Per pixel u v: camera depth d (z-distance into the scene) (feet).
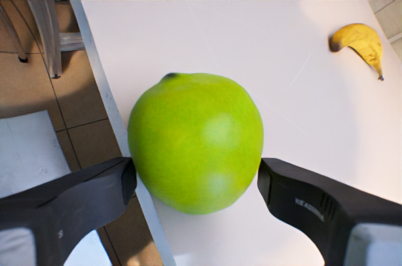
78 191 0.263
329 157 0.745
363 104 1.045
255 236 0.498
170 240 0.404
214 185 0.278
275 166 0.336
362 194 0.244
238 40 0.692
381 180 0.899
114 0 0.506
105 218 0.300
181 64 0.546
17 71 2.540
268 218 0.533
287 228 0.553
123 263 2.476
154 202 0.411
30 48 2.685
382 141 1.030
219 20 0.676
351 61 1.144
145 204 0.454
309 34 0.973
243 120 0.283
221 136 0.264
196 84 0.295
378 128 1.054
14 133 1.115
